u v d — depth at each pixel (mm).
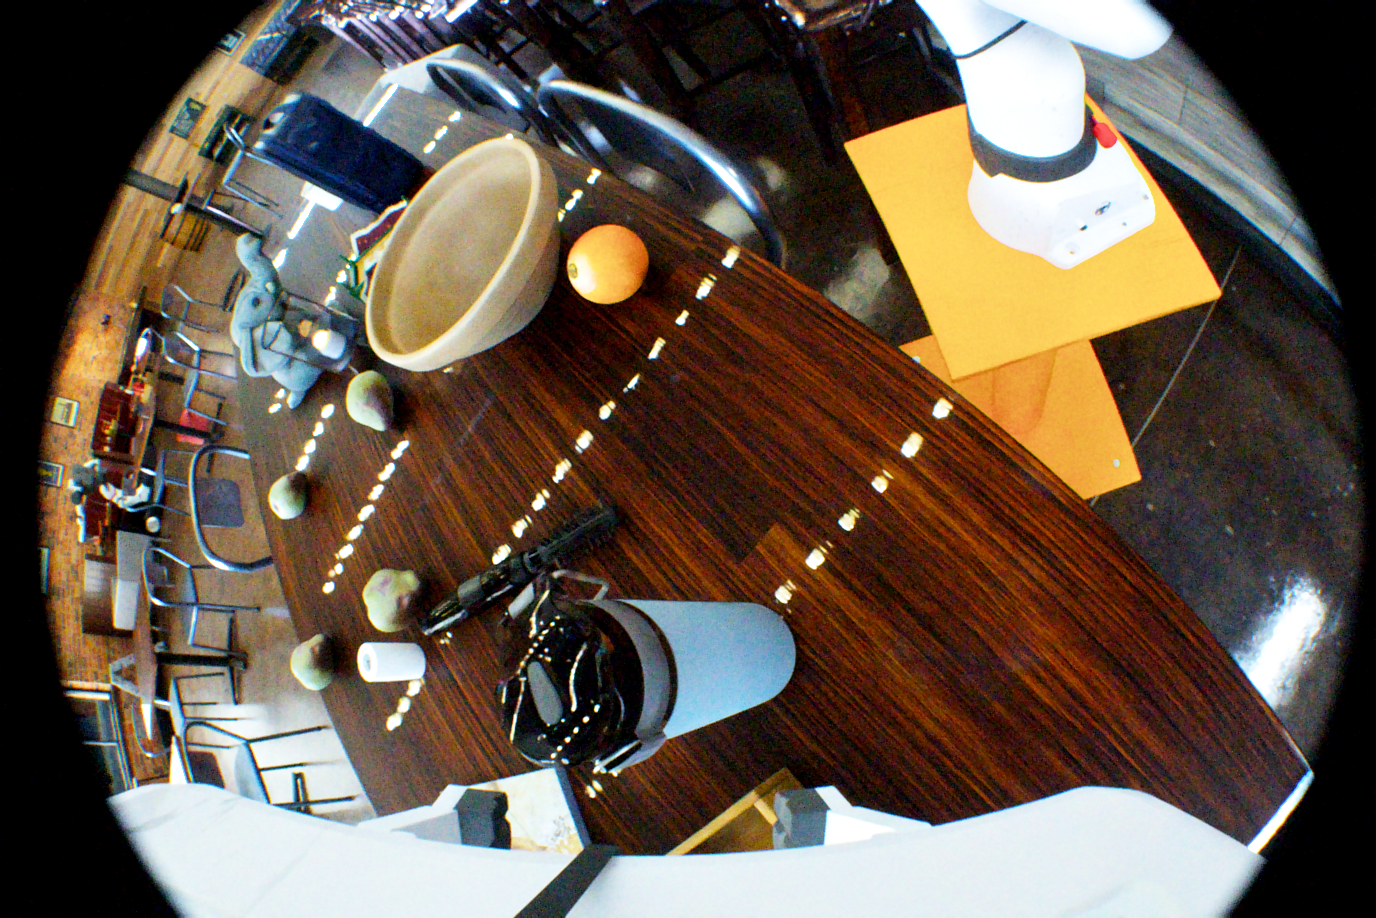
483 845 112
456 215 651
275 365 780
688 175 1747
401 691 669
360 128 717
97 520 4528
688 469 526
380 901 59
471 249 680
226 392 3699
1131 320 454
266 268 708
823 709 442
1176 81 730
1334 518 775
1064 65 293
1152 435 1060
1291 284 744
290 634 2520
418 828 100
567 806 515
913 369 449
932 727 402
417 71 1507
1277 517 872
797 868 80
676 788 485
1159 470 1045
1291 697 779
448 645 635
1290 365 869
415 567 681
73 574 3942
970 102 382
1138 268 452
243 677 2853
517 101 801
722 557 500
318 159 688
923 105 1411
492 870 74
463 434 671
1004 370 901
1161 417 1052
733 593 490
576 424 592
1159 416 1055
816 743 439
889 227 584
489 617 610
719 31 1826
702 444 524
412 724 653
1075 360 1155
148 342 3825
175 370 5451
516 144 534
